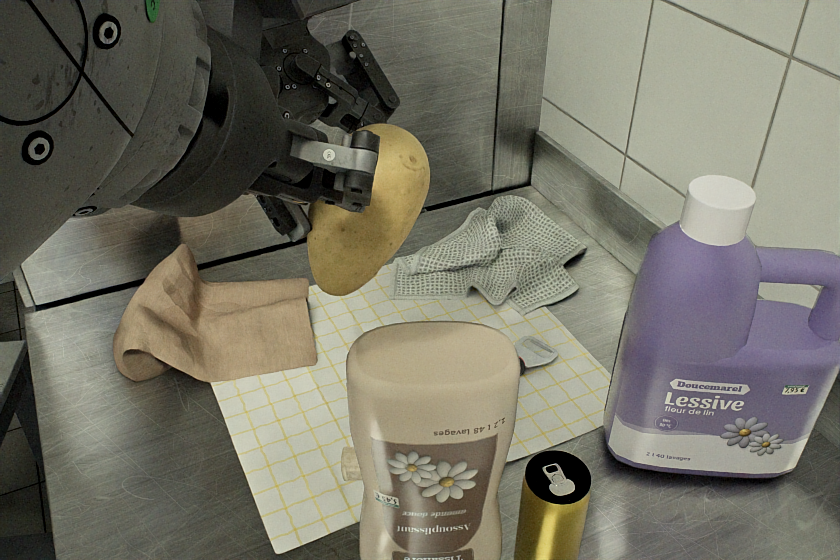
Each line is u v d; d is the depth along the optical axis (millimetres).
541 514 616
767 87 793
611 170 1059
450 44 1048
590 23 1018
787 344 697
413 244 1110
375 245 475
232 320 950
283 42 473
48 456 809
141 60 173
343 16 962
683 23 872
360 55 528
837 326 691
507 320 976
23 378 1219
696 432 744
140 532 738
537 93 1156
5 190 146
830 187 757
